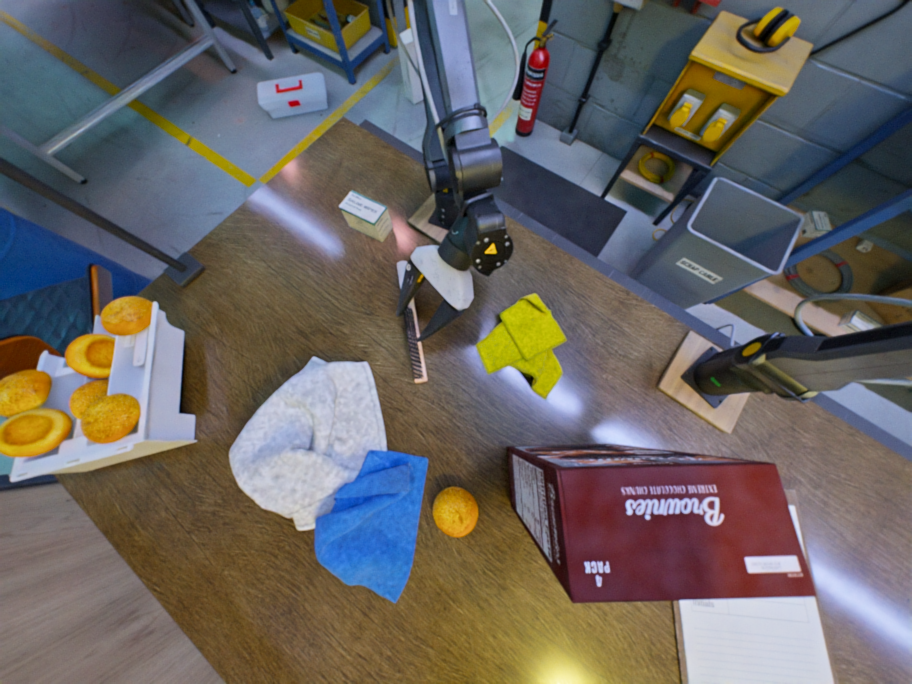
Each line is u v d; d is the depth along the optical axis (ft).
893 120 3.596
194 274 2.062
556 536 0.871
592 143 6.140
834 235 3.327
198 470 1.724
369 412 1.794
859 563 1.557
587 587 0.773
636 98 5.101
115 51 7.242
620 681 1.431
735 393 1.618
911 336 0.932
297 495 1.518
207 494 1.687
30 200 5.979
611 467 0.856
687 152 4.475
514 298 2.013
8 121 6.611
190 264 2.072
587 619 1.502
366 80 6.854
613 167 6.050
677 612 1.496
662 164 5.338
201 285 2.068
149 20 7.567
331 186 2.301
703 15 3.956
